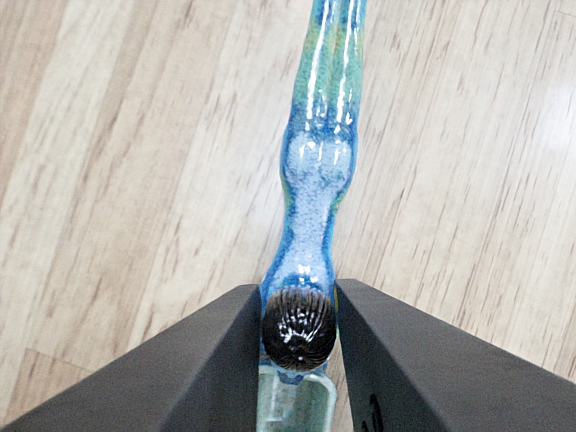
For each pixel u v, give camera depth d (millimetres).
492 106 129
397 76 130
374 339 51
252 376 81
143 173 134
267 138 132
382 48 131
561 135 127
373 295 77
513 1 129
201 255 132
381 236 130
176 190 133
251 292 90
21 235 135
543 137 128
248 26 133
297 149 103
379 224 130
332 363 130
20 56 136
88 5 136
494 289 128
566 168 127
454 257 128
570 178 127
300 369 81
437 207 129
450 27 130
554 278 127
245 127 132
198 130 133
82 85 135
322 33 99
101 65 135
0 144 136
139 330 133
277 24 132
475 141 129
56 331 134
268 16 133
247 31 133
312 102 104
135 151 134
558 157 127
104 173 134
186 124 133
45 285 135
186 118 133
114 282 133
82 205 134
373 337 52
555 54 128
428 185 129
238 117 132
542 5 128
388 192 130
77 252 134
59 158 135
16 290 135
